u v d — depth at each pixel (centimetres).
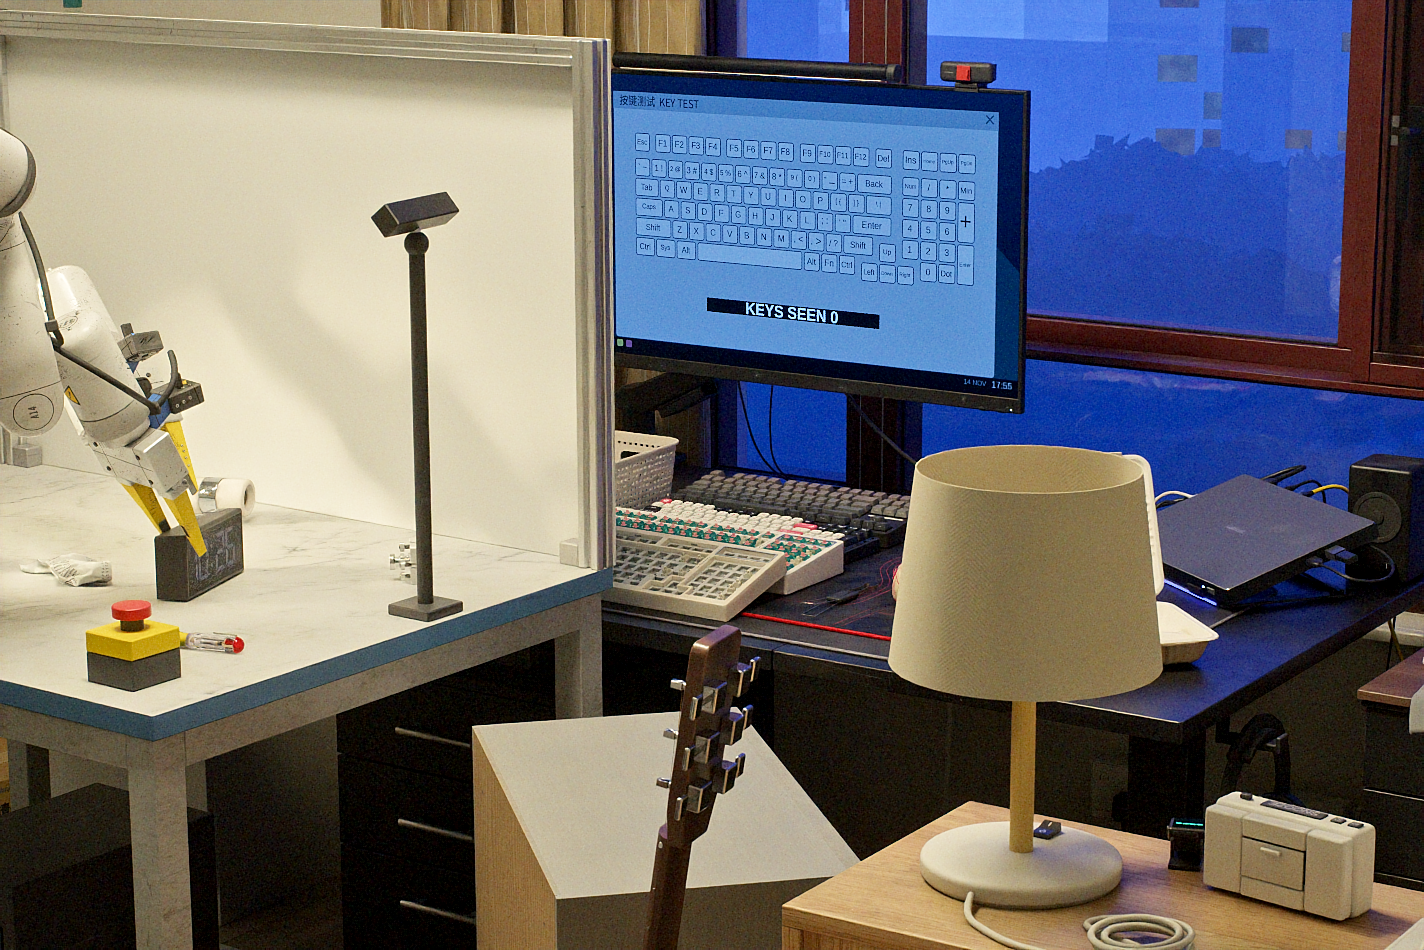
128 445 320.8
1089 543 204.3
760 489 407.7
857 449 450.7
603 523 344.3
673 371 416.2
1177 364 410.2
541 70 339.3
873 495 401.7
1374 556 373.4
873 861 220.7
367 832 405.0
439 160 350.9
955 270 387.7
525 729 320.3
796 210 399.8
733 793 298.8
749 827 288.6
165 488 321.3
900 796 448.7
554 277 343.6
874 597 364.7
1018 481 220.1
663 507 401.3
